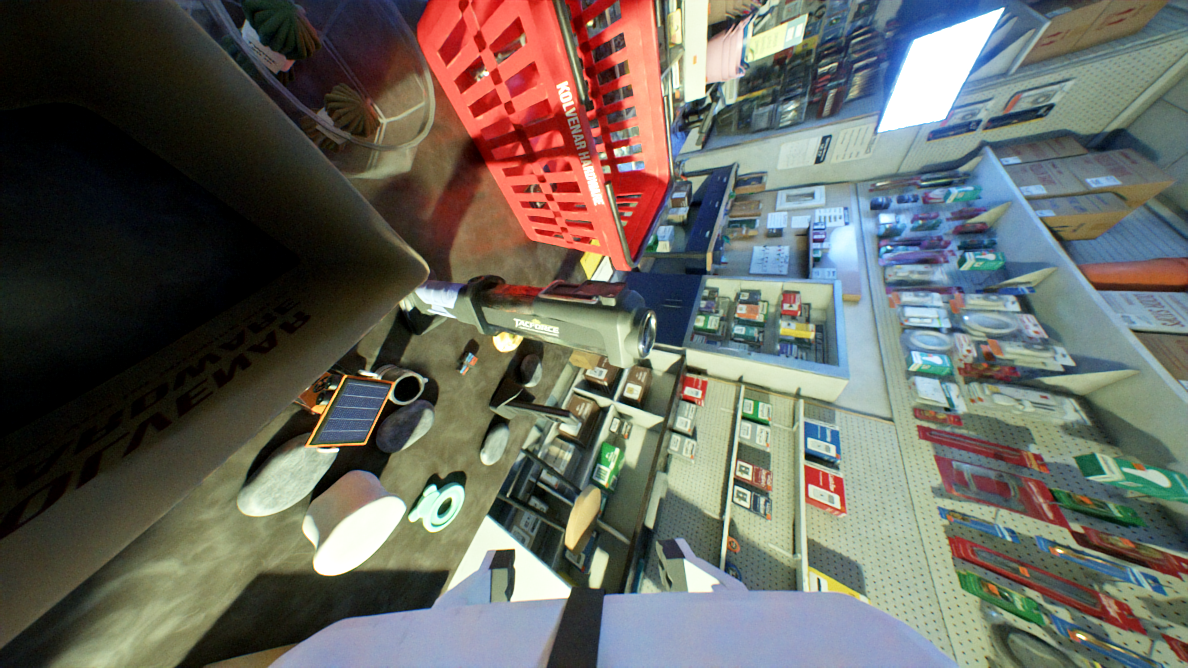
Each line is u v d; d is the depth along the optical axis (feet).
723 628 0.287
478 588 0.406
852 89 10.025
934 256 7.061
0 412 0.664
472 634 0.296
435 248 1.347
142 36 0.362
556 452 6.802
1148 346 4.801
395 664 0.277
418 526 1.463
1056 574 4.259
